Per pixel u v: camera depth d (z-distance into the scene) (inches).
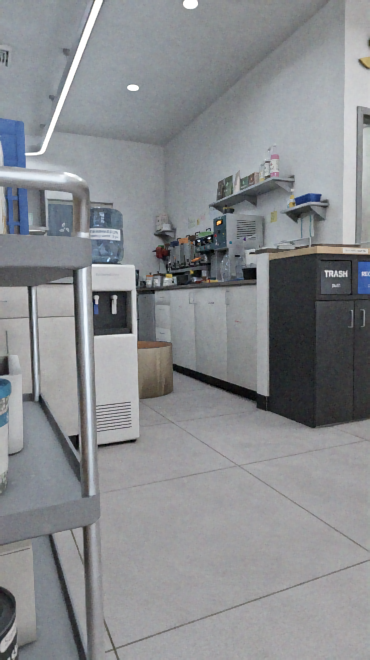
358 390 107.62
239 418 113.09
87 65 159.83
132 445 93.77
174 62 158.80
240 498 68.33
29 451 33.53
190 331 164.99
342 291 103.55
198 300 157.44
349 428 103.06
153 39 144.44
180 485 73.42
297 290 106.36
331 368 103.63
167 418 114.24
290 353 110.04
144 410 122.76
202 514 63.51
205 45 148.40
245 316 129.23
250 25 137.86
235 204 179.79
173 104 193.35
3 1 119.58
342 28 123.19
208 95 185.29
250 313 126.70
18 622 32.05
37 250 21.74
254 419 111.94
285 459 84.26
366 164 178.08
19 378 32.95
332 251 100.99
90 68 161.95
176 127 219.58
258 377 123.11
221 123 186.88
